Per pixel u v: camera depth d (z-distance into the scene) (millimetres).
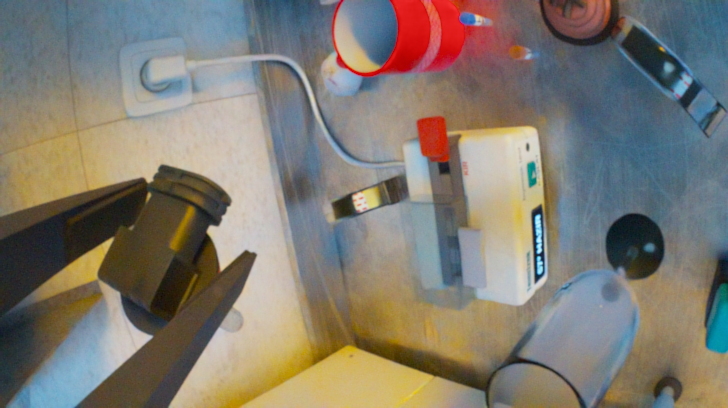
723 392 251
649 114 268
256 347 538
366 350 621
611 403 349
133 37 399
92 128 381
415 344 539
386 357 591
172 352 68
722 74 209
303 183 553
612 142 299
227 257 506
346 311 616
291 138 536
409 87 434
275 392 517
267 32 498
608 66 282
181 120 453
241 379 523
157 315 88
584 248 343
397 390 484
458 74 388
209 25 463
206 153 479
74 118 365
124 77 391
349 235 573
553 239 365
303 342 591
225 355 507
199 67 434
